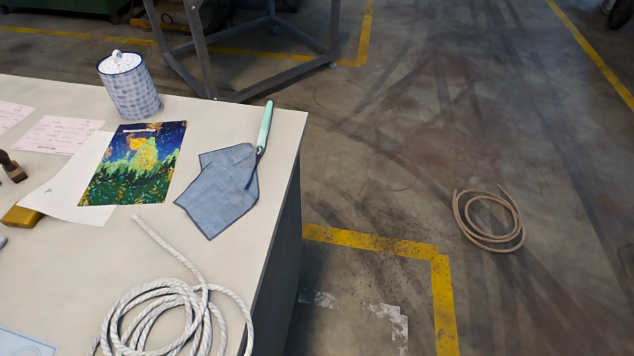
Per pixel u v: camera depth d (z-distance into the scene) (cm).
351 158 165.4
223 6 294.2
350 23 271.2
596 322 111.9
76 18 279.3
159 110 75.9
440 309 115.0
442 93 203.4
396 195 149.3
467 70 221.4
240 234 53.5
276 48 242.8
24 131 71.0
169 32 261.0
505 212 142.8
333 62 221.4
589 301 116.7
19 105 77.2
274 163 64.3
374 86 208.8
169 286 47.7
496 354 105.4
